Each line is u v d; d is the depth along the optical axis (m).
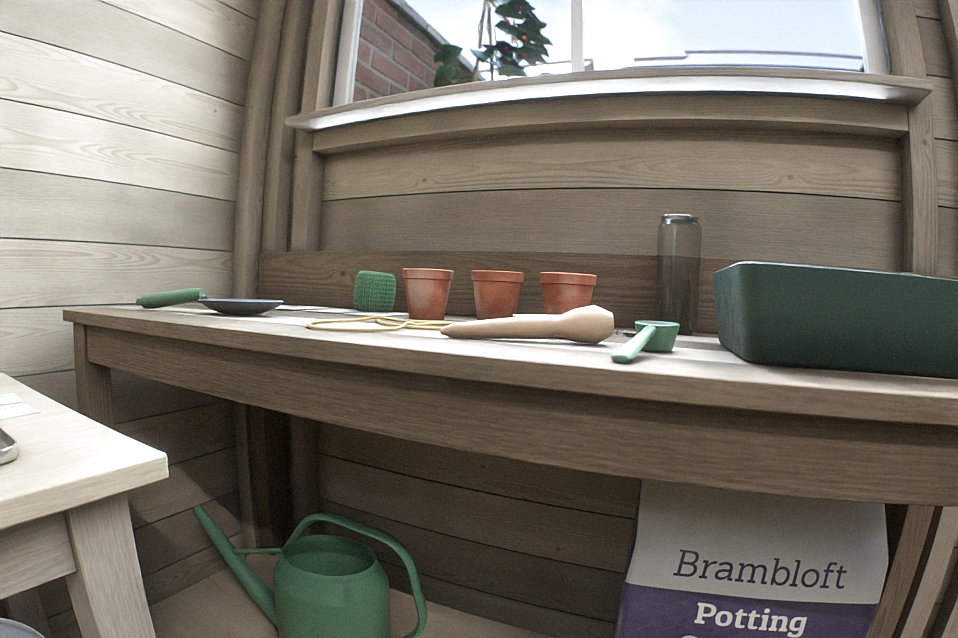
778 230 0.747
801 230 0.731
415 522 1.067
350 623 0.706
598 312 0.478
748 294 0.378
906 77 0.537
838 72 0.581
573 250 0.892
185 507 1.012
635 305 0.787
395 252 0.959
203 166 1.002
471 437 0.407
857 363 0.350
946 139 0.605
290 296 1.077
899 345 0.334
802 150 0.717
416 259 0.941
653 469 0.350
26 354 0.672
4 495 0.247
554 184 0.896
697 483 0.337
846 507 0.496
